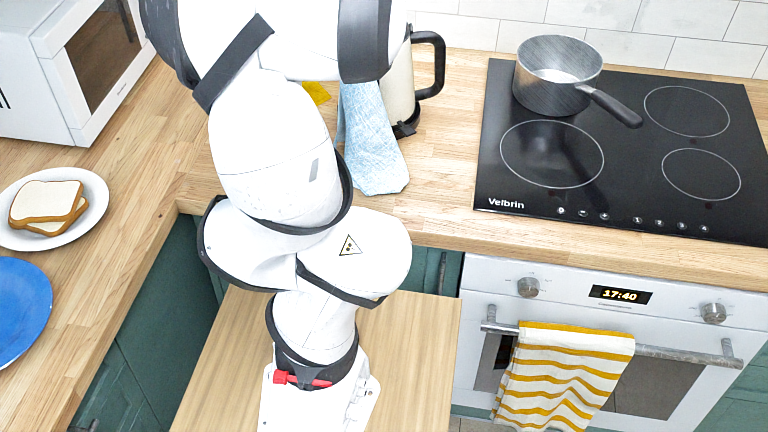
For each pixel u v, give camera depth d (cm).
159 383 140.0
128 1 141.1
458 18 156.3
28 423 95.2
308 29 50.4
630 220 122.9
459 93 149.8
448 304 115.3
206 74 53.5
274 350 98.7
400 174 128.4
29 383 99.5
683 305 123.5
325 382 90.4
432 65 157.2
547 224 122.8
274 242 65.5
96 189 125.0
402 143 137.8
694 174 131.6
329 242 74.9
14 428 94.6
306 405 92.3
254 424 99.8
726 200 126.8
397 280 77.0
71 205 120.1
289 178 55.4
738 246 119.7
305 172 56.1
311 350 87.7
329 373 91.5
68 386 99.2
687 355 125.4
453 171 132.2
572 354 128.8
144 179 129.6
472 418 192.2
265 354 108.1
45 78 121.9
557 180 130.0
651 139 138.8
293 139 53.2
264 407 100.8
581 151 135.9
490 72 154.5
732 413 156.8
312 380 90.4
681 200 126.6
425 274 136.6
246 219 62.7
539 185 128.9
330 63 52.4
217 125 53.5
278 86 53.4
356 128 121.8
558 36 148.6
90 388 113.5
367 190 127.4
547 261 121.2
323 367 90.9
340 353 91.0
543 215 123.5
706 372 137.8
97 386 115.4
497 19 154.8
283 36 50.8
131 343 124.7
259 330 111.2
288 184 55.9
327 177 59.9
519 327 128.2
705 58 153.2
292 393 92.8
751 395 148.6
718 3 143.3
